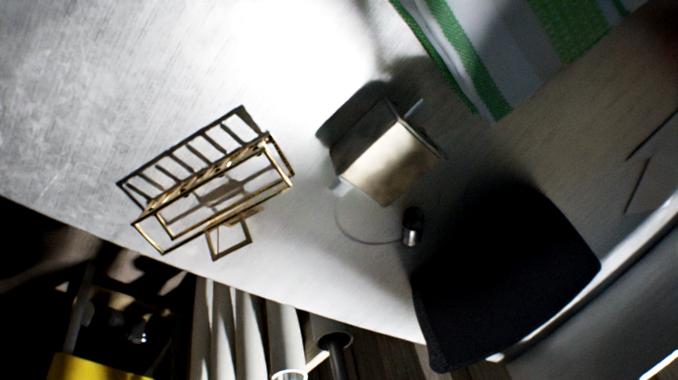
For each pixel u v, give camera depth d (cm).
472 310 31.0
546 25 21.9
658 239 41.9
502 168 30.7
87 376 111.6
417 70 24.7
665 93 28.8
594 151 31.3
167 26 20.6
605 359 41.9
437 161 25.4
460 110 27.0
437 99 26.2
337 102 25.2
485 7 21.1
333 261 33.7
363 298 37.3
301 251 32.4
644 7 23.9
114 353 151.7
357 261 34.1
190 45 21.5
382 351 67.2
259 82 23.6
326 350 71.1
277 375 77.6
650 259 42.2
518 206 33.6
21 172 23.9
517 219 34.1
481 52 22.0
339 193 27.3
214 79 23.0
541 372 47.9
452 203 32.0
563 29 22.0
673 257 39.8
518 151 29.9
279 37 22.2
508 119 28.0
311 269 33.8
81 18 19.3
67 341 117.1
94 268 144.0
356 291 36.5
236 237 30.4
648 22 24.6
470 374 76.8
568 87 27.1
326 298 36.4
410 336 42.9
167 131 24.4
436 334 31.9
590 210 35.8
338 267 34.2
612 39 25.2
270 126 25.5
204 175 24.4
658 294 39.8
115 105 22.7
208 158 26.0
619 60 26.3
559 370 46.0
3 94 20.6
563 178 32.5
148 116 23.5
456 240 34.7
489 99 23.1
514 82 23.2
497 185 31.7
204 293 128.7
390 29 22.9
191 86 23.0
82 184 25.4
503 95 23.3
